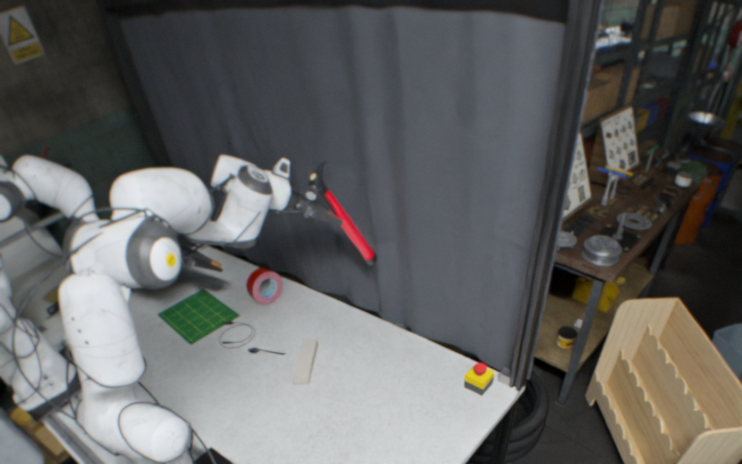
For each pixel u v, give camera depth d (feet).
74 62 5.691
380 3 2.733
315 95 3.565
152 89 4.679
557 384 8.401
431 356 4.842
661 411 6.786
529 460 7.397
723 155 11.186
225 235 3.102
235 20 3.398
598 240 5.827
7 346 3.957
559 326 8.096
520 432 6.759
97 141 6.604
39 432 6.669
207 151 4.948
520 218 3.371
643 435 6.843
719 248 11.481
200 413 4.427
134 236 2.102
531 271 3.444
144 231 2.122
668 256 10.564
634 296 8.662
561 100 2.437
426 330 4.935
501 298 4.040
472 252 3.868
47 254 6.615
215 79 4.013
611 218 6.616
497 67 2.639
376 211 4.124
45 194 3.288
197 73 4.113
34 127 5.778
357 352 4.901
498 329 4.324
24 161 3.092
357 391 4.555
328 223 4.720
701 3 7.711
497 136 2.988
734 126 14.171
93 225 2.171
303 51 3.307
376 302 5.187
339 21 2.983
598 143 6.938
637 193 7.195
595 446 7.547
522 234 3.458
